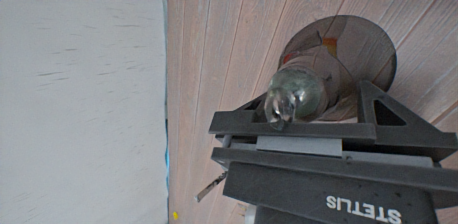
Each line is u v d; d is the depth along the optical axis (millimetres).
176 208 608
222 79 242
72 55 213
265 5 169
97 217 403
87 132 286
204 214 463
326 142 78
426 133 81
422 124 83
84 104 253
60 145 265
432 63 115
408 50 119
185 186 478
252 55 198
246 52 202
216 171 342
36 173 260
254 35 188
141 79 301
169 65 314
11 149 221
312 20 149
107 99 275
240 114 107
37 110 216
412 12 112
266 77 197
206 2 213
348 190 67
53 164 272
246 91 223
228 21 202
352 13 131
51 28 190
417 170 58
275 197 77
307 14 150
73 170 301
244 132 99
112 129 319
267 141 92
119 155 359
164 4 401
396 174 60
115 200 423
